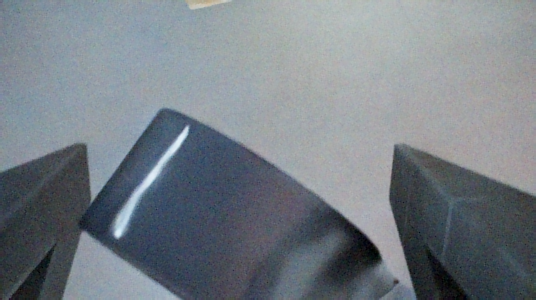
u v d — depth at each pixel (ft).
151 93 0.904
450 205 0.387
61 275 0.439
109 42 0.912
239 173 0.403
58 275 0.434
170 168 0.411
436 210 0.407
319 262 0.409
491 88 0.882
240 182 0.402
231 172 0.403
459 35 0.890
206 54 0.904
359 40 0.896
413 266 0.449
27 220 0.382
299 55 0.898
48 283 0.419
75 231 0.458
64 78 0.911
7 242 0.359
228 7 0.908
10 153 0.906
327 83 0.893
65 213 0.438
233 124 0.895
